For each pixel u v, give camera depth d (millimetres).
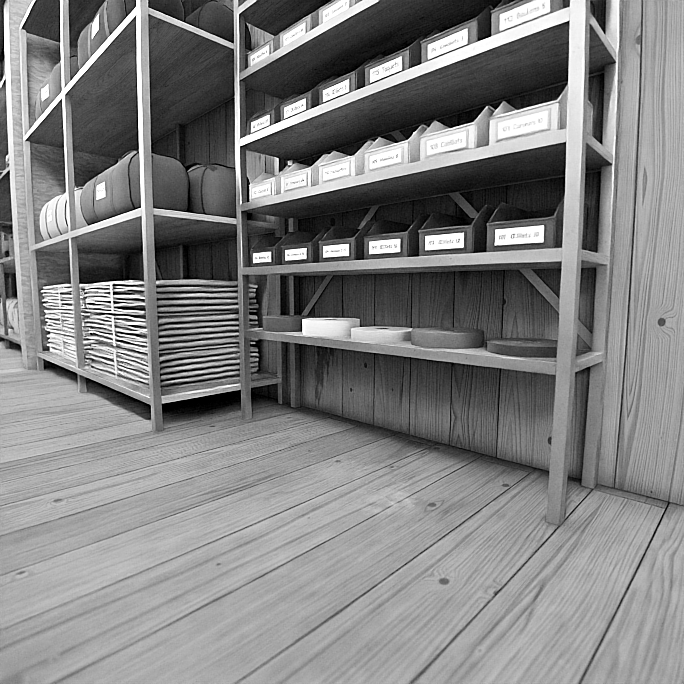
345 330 1482
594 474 1118
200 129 2342
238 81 1603
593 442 1113
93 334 2147
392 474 1223
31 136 2573
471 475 1213
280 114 1536
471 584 754
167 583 754
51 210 2381
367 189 1321
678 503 1022
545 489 1121
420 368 1503
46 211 2486
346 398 1755
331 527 945
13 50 2602
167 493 1100
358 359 1693
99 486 1133
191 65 1795
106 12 1673
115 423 1684
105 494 1088
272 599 718
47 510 1001
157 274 2842
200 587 745
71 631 637
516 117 953
